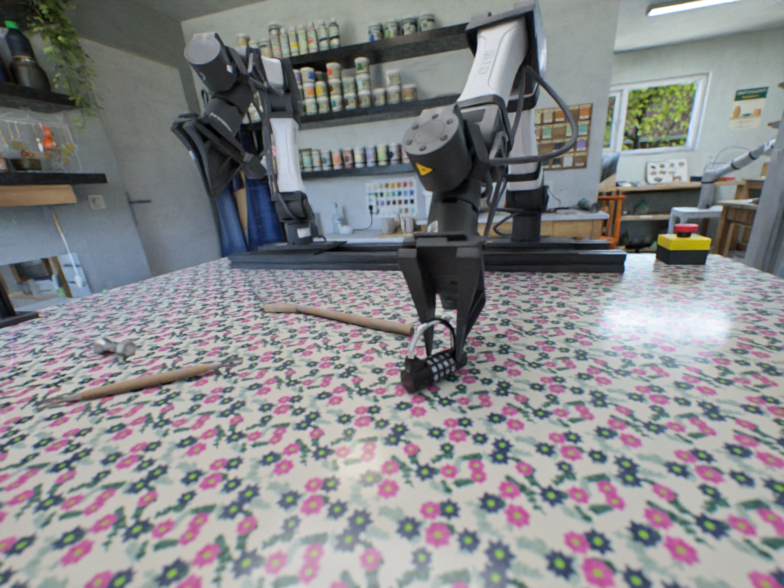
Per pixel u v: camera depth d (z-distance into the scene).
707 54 3.914
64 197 1.685
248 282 0.805
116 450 0.287
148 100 2.466
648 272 0.680
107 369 0.428
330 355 0.426
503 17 0.455
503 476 0.237
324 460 0.262
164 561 0.197
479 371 0.369
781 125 2.019
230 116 0.597
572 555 0.186
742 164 2.747
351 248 0.977
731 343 0.393
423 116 0.336
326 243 0.939
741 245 4.290
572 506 0.213
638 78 4.144
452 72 2.316
